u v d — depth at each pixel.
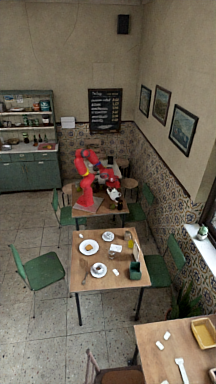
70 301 2.422
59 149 4.131
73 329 2.188
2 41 3.047
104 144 4.190
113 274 1.881
